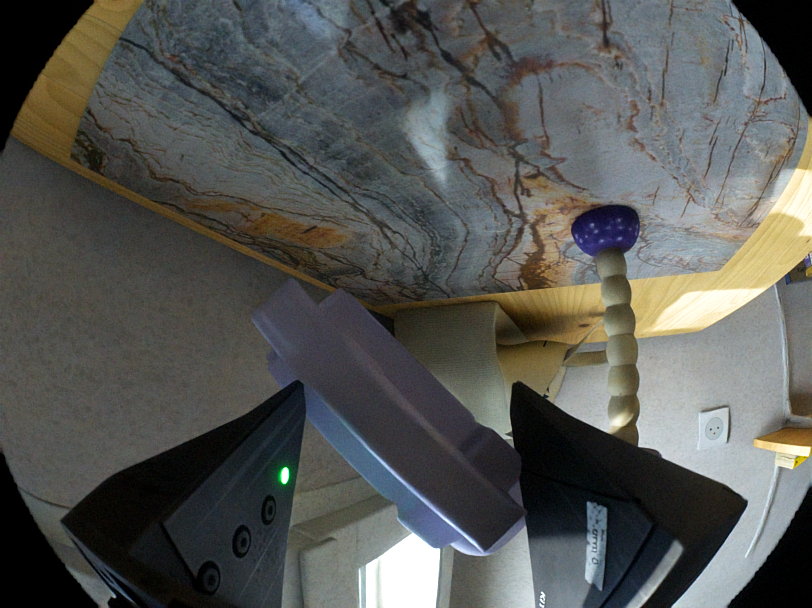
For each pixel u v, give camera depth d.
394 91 0.092
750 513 0.296
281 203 0.159
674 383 0.521
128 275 0.166
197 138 0.104
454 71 0.083
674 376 0.525
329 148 0.120
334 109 0.099
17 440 0.054
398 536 0.356
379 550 0.315
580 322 0.417
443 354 0.338
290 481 0.081
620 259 0.146
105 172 0.109
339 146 0.119
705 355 0.497
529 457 0.081
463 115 0.101
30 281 0.091
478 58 0.077
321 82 0.087
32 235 0.090
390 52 0.077
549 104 0.091
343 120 0.105
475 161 0.125
